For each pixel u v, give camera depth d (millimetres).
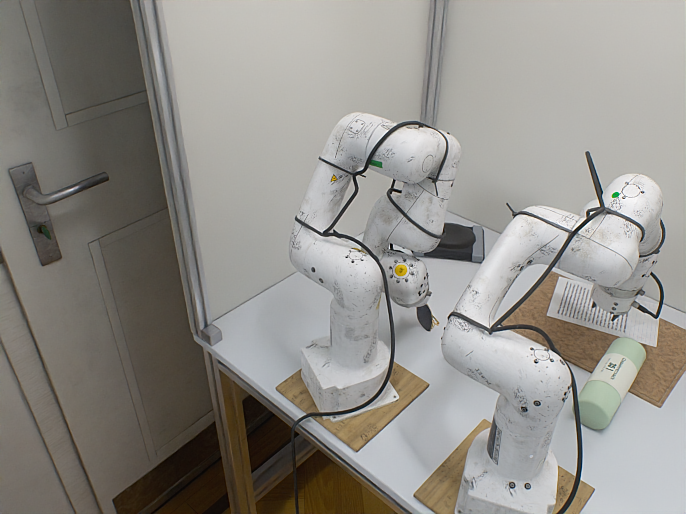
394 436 1003
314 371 1007
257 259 1259
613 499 912
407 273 1019
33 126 1038
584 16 1158
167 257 1382
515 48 1280
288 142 1188
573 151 1288
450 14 1352
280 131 1160
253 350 1165
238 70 1029
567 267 833
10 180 1044
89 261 1228
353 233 1482
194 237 1066
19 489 1354
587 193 1307
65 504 1479
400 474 944
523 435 779
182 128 992
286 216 1272
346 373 1003
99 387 1377
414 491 919
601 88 1193
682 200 1176
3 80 973
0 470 1295
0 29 942
